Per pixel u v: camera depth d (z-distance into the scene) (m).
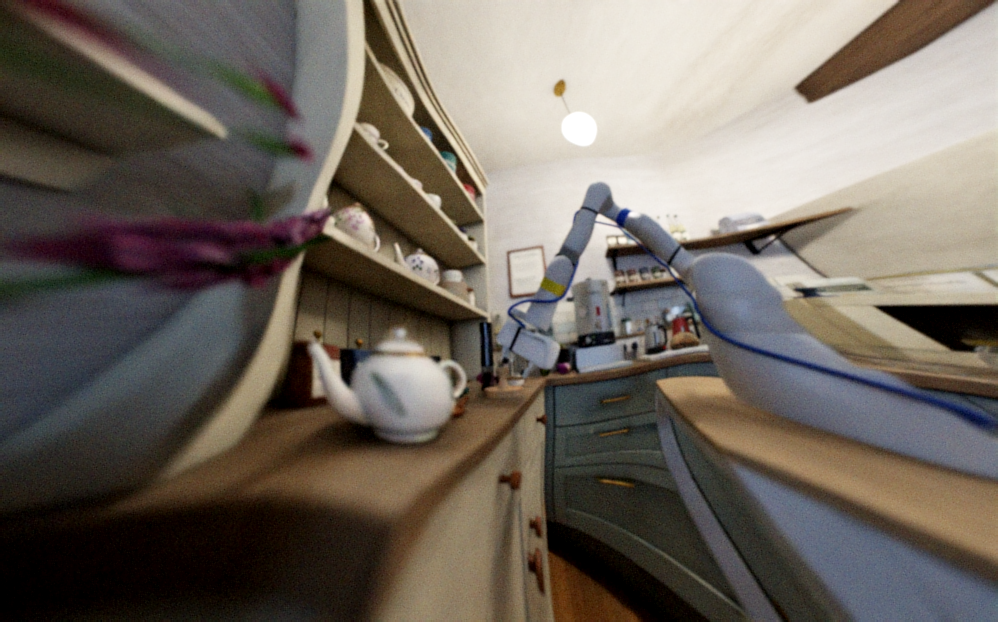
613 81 1.241
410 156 0.755
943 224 1.049
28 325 0.261
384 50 0.596
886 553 0.194
